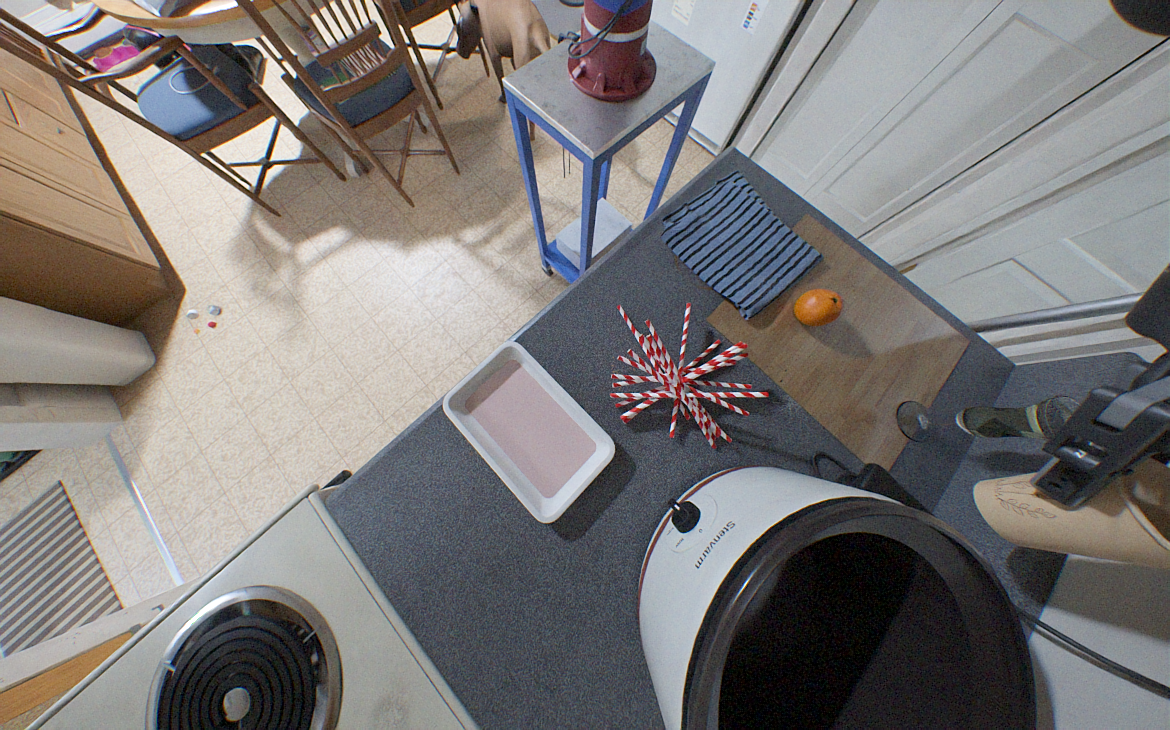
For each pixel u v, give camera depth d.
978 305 1.058
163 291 1.370
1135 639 0.191
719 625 0.181
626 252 0.441
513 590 0.325
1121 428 0.132
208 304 1.381
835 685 0.247
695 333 0.408
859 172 1.214
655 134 1.688
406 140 1.476
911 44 0.885
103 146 1.641
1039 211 0.811
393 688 0.299
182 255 1.451
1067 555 0.248
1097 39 0.651
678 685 0.188
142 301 1.337
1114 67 0.657
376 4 1.502
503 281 1.428
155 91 1.095
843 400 0.382
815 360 0.397
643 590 0.288
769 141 1.386
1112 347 0.331
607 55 0.528
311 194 1.555
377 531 0.339
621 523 0.344
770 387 0.389
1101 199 0.701
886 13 0.880
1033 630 0.233
